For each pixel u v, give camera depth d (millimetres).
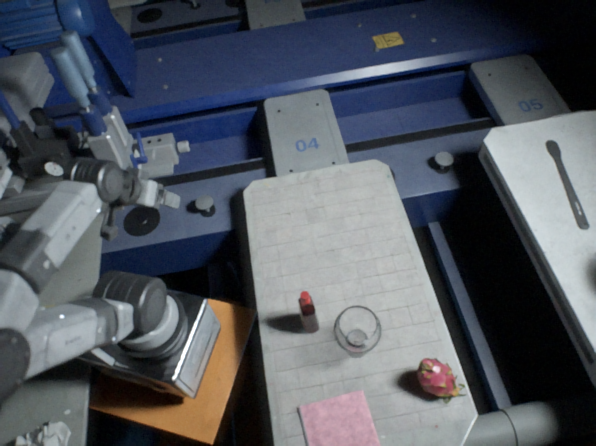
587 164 1232
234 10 2138
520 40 1694
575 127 1308
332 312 1186
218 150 1793
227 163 1751
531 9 1794
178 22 2122
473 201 1555
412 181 1504
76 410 1100
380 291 1207
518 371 1890
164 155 1330
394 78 1855
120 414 1201
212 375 1239
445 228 2297
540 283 2094
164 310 991
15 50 1362
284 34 1827
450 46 1705
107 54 1528
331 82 1677
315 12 2109
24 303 621
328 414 1042
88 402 1120
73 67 899
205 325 1120
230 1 2175
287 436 1031
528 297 2062
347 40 1773
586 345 991
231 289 1914
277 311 1200
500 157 1269
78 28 1271
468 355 1943
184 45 1842
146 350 999
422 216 1580
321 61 1716
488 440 1106
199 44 1837
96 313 786
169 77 1737
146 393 1226
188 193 1553
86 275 1308
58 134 1074
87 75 988
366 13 1862
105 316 809
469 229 2282
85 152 1104
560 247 1103
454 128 1610
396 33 1773
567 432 1112
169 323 994
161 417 1188
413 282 1214
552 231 1128
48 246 657
